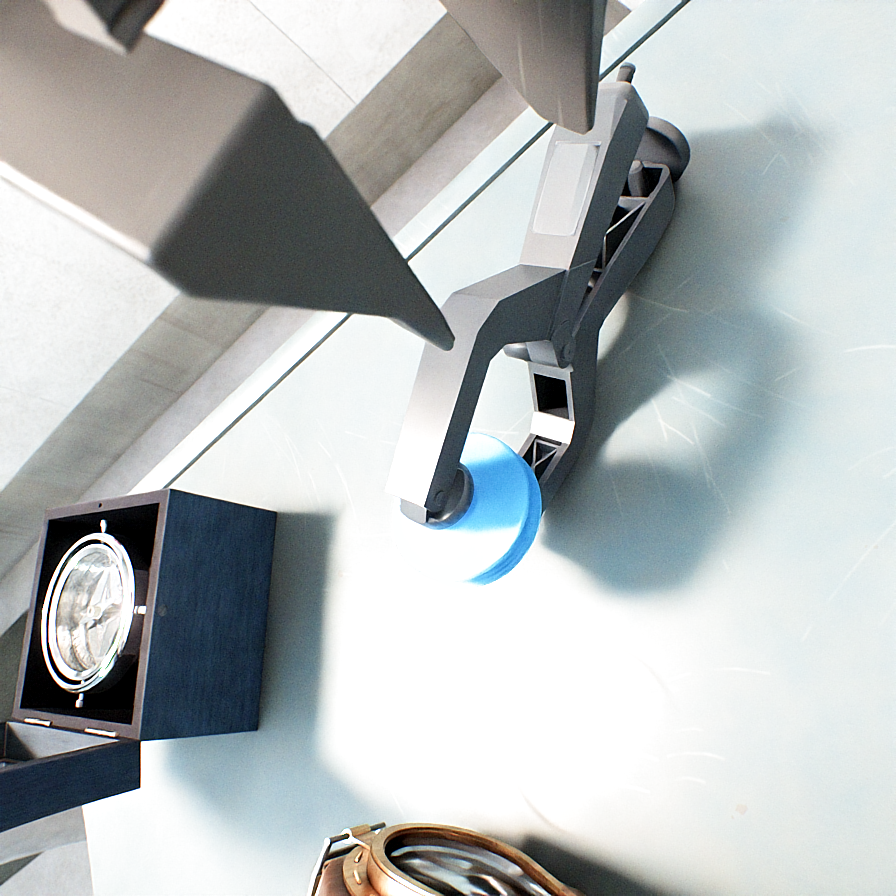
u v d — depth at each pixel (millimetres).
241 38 1414
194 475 391
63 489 2220
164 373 2028
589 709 242
